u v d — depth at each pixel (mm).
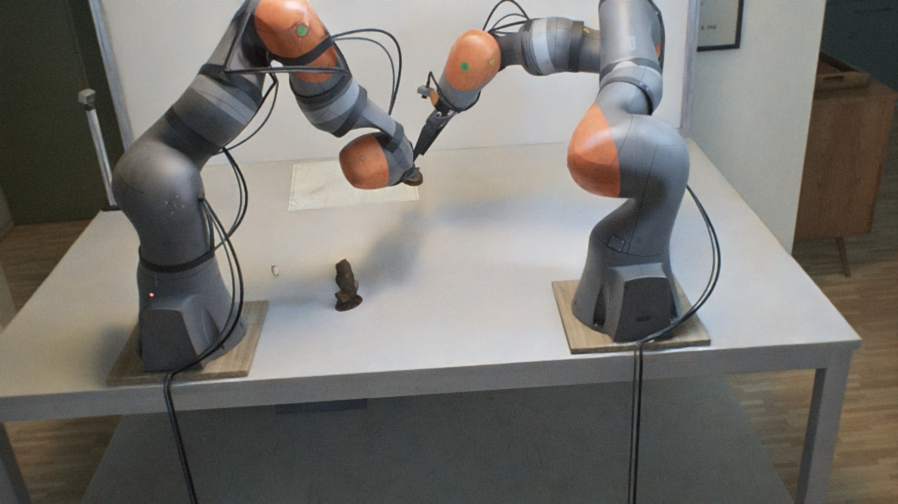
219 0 2711
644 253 1780
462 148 2959
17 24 4214
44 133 4463
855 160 3429
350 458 2454
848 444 2740
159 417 2677
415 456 2446
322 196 2651
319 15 2743
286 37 1690
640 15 1912
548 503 2252
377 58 2811
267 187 2745
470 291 2076
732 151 3144
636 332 1803
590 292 1861
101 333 1997
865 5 5247
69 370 1866
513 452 2438
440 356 1834
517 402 2643
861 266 3754
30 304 2141
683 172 1722
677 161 1704
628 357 1804
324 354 1866
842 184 3472
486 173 2746
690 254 2181
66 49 4283
